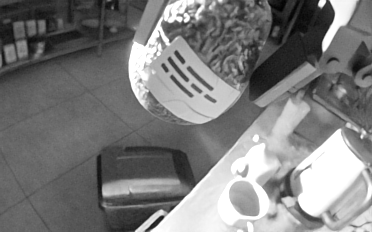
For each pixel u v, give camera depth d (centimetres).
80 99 184.2
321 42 7.7
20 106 159.7
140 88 11.8
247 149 62.1
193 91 10.5
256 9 9.1
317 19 8.1
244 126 212.5
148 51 10.8
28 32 200.5
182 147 173.4
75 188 125.9
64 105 174.1
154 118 189.8
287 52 9.4
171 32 10.0
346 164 38.2
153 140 171.4
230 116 218.6
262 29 9.6
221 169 54.5
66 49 201.6
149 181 86.3
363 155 35.9
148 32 8.6
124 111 187.0
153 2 7.4
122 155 92.3
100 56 243.8
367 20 5.3
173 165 98.1
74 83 197.8
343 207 53.5
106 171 85.3
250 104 244.9
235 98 11.8
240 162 48.1
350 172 37.8
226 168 55.1
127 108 190.7
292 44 9.3
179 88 10.5
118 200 82.1
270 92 9.9
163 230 39.8
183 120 12.3
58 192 120.5
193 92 10.5
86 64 225.5
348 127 46.0
